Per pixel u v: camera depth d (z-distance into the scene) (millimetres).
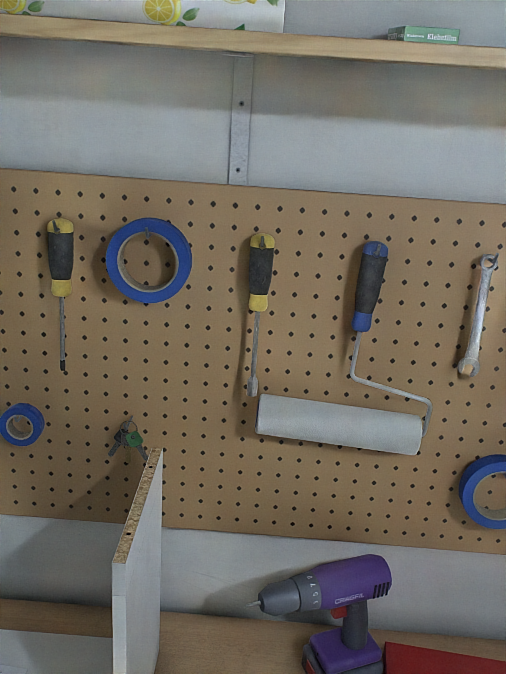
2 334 997
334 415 962
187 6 680
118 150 913
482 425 1018
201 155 910
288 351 988
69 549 1160
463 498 1019
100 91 886
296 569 1155
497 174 903
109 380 1018
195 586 1177
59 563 1172
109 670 1045
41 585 1191
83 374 1016
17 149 918
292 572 1157
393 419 967
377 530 1095
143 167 919
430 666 1079
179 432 1045
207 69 871
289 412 959
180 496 1088
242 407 1025
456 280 938
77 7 686
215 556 1152
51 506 1106
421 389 1001
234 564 1157
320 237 924
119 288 918
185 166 916
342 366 993
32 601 1185
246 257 939
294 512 1090
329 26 846
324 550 1138
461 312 955
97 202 920
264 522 1099
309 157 905
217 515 1098
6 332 996
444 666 1081
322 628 1169
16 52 873
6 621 1141
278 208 912
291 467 1059
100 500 1097
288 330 976
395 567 1144
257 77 872
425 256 928
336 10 840
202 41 636
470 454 1037
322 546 1135
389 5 835
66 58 873
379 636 1161
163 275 954
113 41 640
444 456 1040
